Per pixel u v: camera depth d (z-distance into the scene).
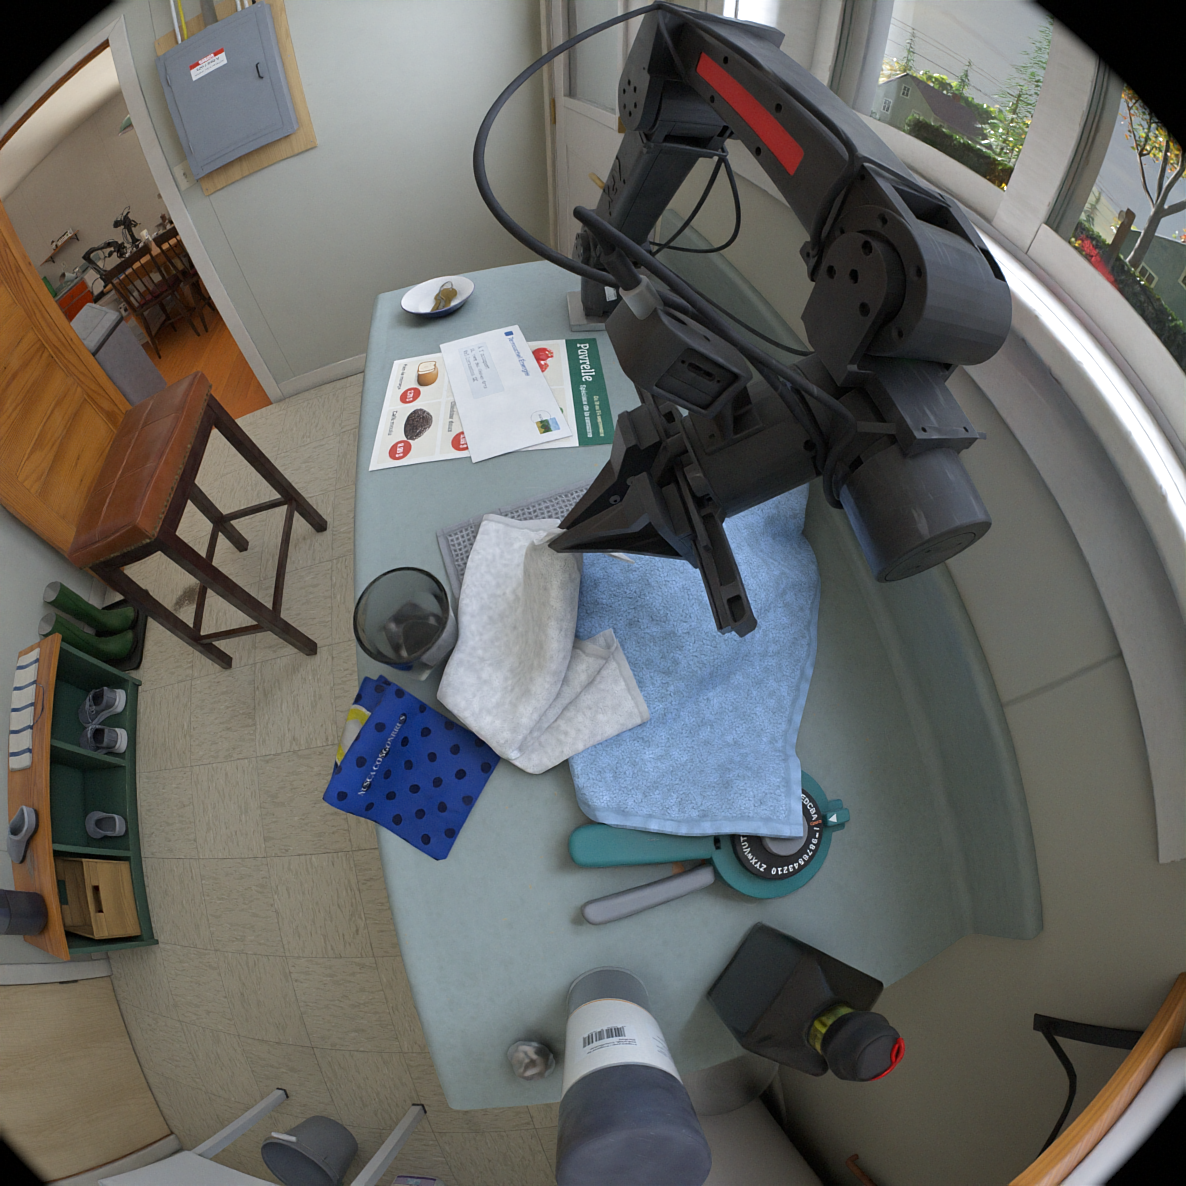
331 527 1.506
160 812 1.116
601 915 0.282
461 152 1.060
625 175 0.284
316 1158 0.541
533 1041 0.263
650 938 0.295
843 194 0.108
